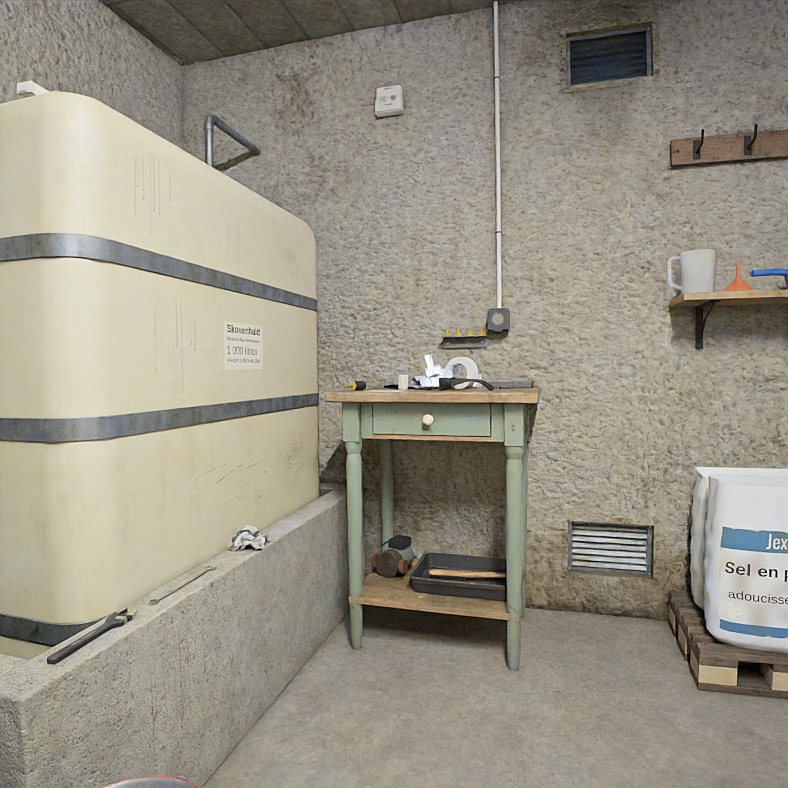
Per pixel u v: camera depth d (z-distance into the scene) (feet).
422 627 6.205
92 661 2.853
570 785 3.757
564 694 4.857
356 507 5.632
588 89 6.251
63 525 3.306
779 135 5.669
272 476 5.506
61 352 3.267
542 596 6.613
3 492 3.393
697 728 4.323
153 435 3.831
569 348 6.429
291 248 5.912
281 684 4.927
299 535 5.312
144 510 3.738
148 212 3.771
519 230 6.532
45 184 3.229
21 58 5.308
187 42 7.153
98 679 2.889
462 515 6.860
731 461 6.015
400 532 7.103
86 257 3.300
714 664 4.807
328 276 7.219
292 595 5.158
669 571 6.212
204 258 4.405
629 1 6.097
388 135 6.933
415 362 6.941
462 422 5.324
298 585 5.284
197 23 6.752
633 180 6.180
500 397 5.027
